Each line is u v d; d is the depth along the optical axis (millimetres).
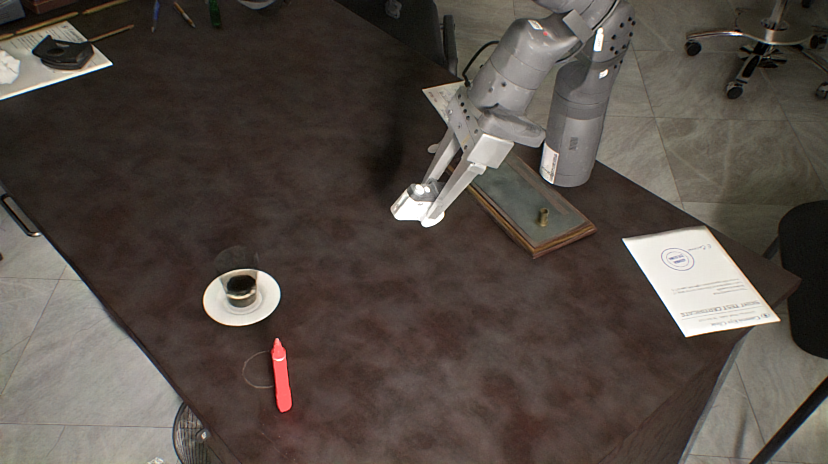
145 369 2036
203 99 1585
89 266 1251
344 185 1409
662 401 1097
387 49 1742
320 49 1734
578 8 896
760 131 2838
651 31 3327
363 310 1199
